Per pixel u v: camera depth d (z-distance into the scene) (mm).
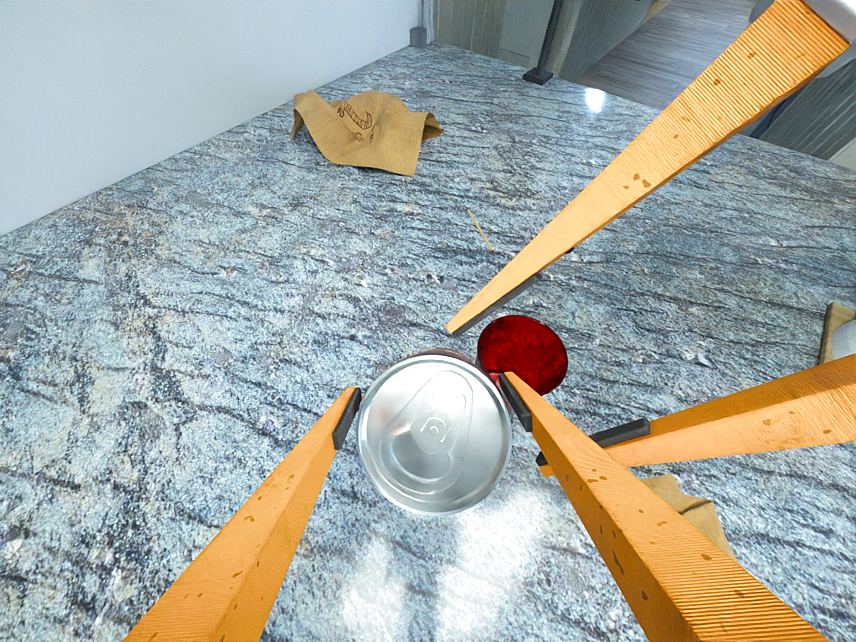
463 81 819
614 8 2465
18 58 440
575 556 296
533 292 459
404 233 523
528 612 275
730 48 53
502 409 102
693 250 504
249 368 395
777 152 650
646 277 474
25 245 507
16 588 283
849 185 593
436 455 106
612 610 276
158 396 376
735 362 401
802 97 1200
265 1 621
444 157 638
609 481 59
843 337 393
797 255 498
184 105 610
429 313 439
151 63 545
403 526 308
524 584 285
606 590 283
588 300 451
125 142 573
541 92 788
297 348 410
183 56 572
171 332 422
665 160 61
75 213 547
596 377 390
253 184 591
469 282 468
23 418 362
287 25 673
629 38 3104
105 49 497
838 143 691
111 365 397
